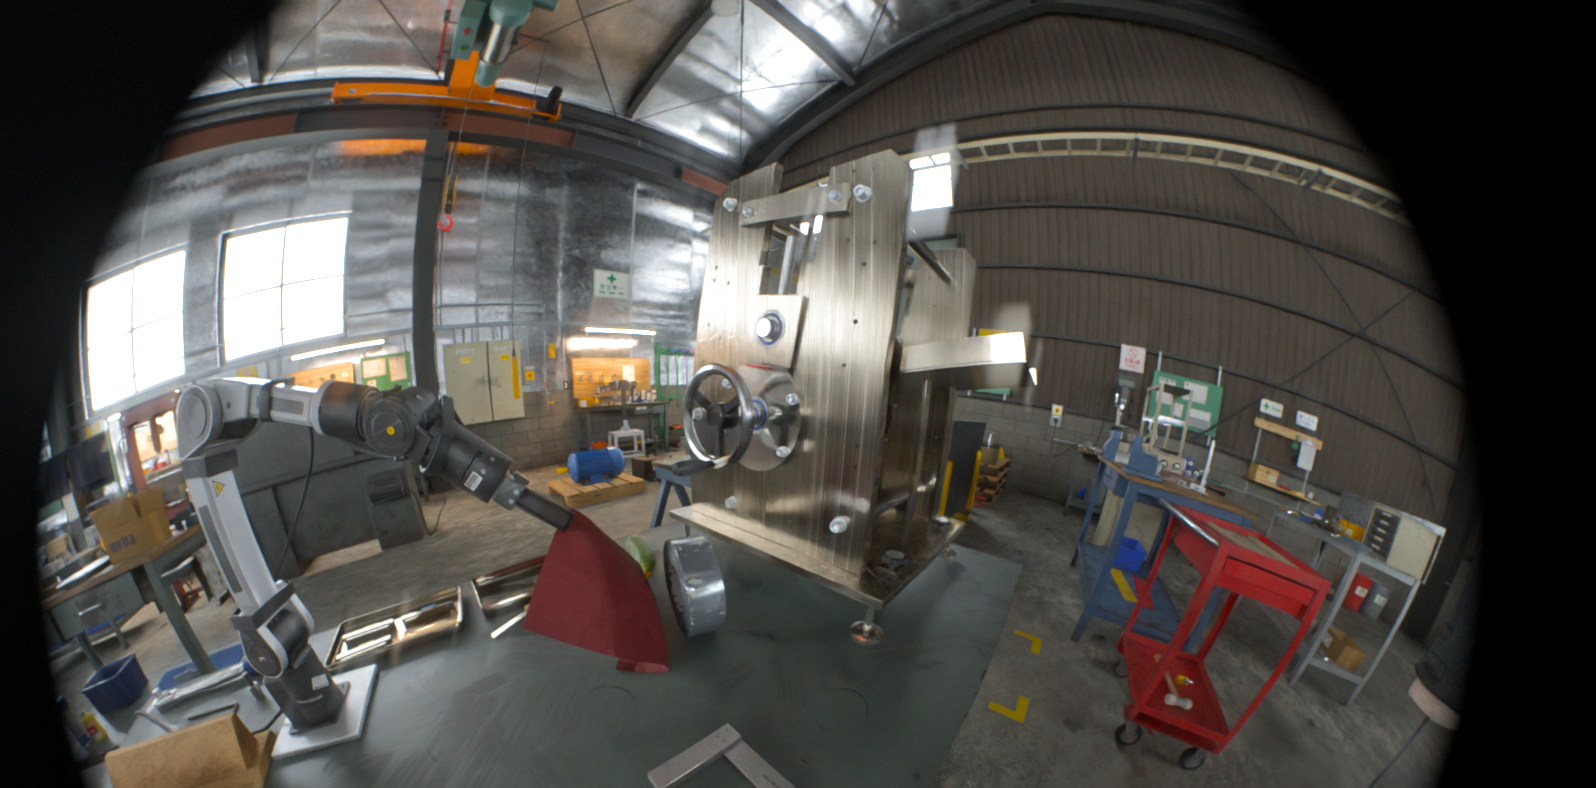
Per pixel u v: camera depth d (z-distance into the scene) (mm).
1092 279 2709
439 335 3242
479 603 516
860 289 402
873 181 327
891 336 403
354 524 1810
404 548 2077
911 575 538
